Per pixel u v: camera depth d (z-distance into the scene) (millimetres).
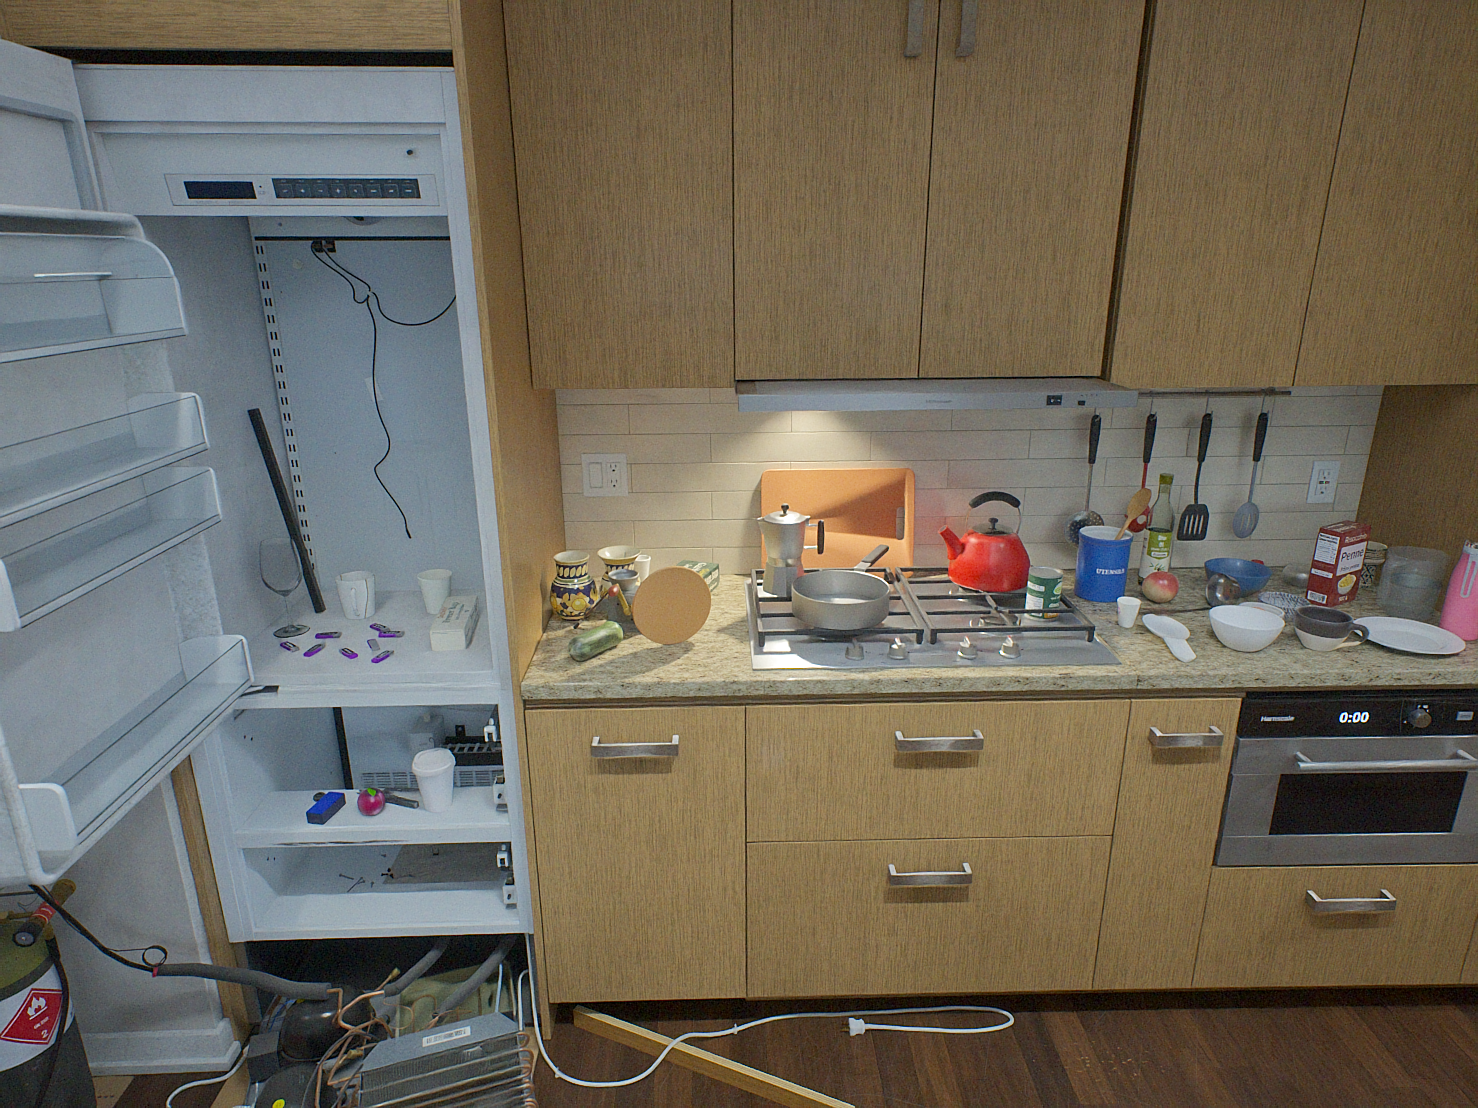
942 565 2481
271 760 2160
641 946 2073
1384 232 1964
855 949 2091
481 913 2119
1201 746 1951
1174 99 1872
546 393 2193
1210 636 2057
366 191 1655
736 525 2431
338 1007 1969
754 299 1970
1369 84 1874
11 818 1208
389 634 2079
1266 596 2197
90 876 1941
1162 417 2371
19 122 1367
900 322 1993
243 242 2072
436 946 2166
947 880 1996
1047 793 1977
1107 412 2363
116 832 1910
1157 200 1931
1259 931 2104
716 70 1832
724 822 1978
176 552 1641
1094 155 1900
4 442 1286
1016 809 1987
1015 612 2098
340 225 2031
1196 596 2295
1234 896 2072
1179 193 1928
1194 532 2471
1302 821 2037
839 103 1856
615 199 1901
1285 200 1938
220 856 2013
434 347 2193
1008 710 1912
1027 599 2156
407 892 2191
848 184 1904
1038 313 1995
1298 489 2441
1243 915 2089
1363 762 1915
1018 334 2008
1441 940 2123
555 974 2090
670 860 2004
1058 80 1854
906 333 2000
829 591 2187
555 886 2017
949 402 1849
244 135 1606
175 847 1926
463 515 2323
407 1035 1861
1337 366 2049
